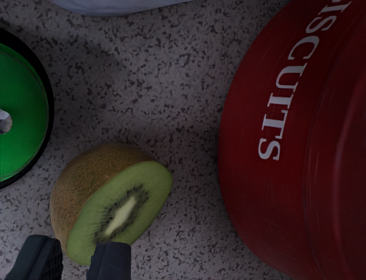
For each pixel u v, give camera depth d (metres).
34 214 0.243
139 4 0.187
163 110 0.254
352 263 0.208
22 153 0.190
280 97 0.227
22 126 0.185
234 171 0.256
